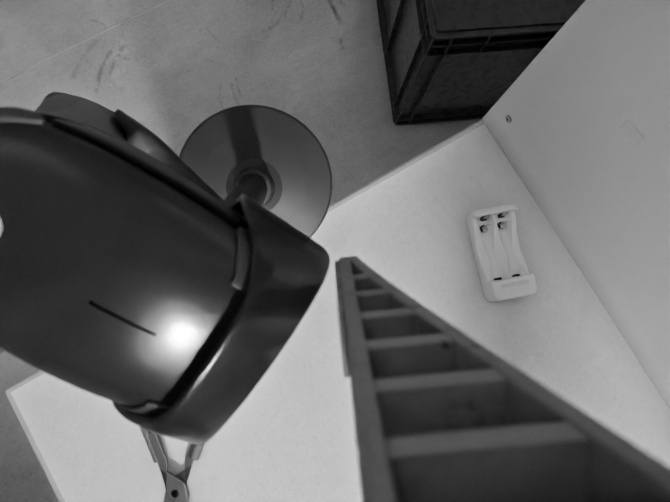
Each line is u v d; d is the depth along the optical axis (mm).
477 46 948
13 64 1262
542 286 434
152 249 75
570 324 430
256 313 80
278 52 1311
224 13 1319
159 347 80
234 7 1323
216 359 79
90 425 394
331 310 420
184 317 79
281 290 82
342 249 429
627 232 354
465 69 1039
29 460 1119
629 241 357
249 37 1312
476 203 442
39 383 396
